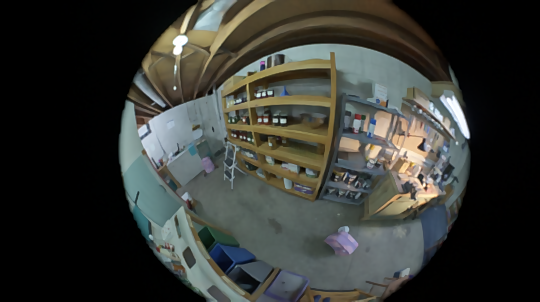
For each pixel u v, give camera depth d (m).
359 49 0.330
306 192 1.264
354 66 0.494
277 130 0.864
